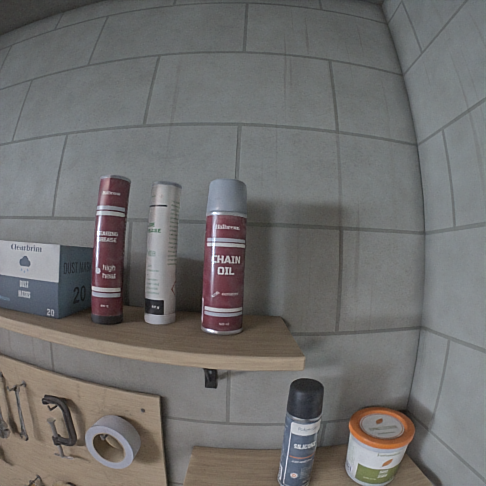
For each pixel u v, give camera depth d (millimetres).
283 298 498
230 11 559
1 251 322
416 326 492
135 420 454
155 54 546
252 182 517
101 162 521
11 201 515
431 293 471
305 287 500
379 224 510
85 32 558
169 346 289
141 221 510
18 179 519
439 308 438
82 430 449
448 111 401
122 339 292
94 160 522
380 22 561
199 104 532
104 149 524
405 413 473
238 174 518
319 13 560
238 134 525
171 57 544
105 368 484
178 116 529
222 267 361
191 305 497
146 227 509
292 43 548
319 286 500
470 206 366
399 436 335
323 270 502
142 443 449
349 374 484
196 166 519
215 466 405
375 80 540
